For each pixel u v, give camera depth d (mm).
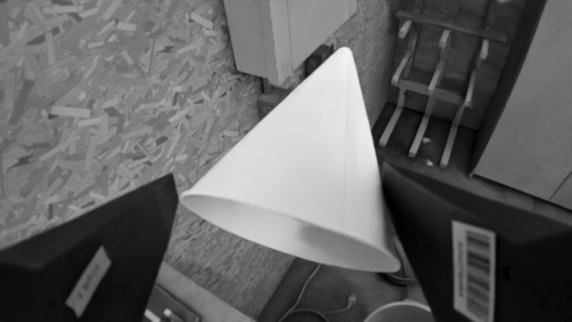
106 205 72
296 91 114
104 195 414
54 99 308
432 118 1963
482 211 59
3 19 231
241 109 648
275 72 535
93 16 314
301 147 88
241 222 133
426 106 1880
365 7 1102
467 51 1581
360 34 1151
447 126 1907
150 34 395
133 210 74
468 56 1596
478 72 1624
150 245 81
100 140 382
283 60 537
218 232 730
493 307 52
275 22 475
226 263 817
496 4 1284
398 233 90
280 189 77
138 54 390
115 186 427
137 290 73
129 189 453
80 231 58
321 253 133
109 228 64
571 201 1326
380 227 84
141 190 83
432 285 74
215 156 624
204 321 386
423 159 1736
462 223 61
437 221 70
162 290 405
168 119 480
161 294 400
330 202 77
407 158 1748
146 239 79
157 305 390
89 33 318
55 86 304
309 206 75
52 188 337
